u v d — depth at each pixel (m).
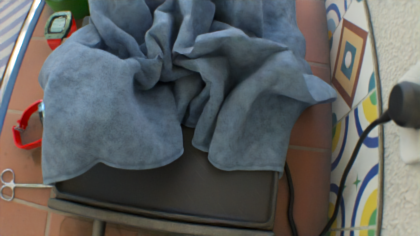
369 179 0.324
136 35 0.411
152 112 0.369
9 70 0.784
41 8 0.552
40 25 0.539
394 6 0.298
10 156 0.462
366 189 0.327
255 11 0.390
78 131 0.290
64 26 0.448
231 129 0.366
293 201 0.440
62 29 0.446
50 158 0.303
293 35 0.422
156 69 0.359
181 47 0.359
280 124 0.386
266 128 0.391
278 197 0.447
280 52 0.356
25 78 0.505
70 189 0.375
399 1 0.286
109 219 0.355
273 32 0.430
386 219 0.280
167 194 0.375
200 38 0.346
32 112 0.474
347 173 0.353
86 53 0.313
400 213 0.255
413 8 0.258
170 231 0.353
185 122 0.395
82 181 0.378
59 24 0.449
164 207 0.370
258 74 0.352
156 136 0.342
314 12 0.546
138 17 0.397
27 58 0.517
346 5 0.438
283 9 0.437
